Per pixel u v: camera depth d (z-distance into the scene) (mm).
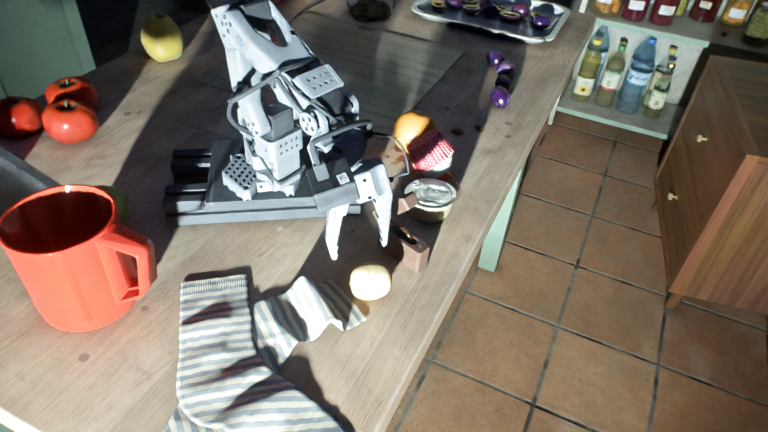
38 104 892
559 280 1898
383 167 603
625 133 2634
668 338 1738
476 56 1199
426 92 1066
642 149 2539
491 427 1483
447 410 1514
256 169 716
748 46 2159
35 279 557
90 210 635
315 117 568
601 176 2365
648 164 2450
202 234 746
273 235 751
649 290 1885
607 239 2067
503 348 1676
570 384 1595
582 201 2229
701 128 1789
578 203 2218
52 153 862
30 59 2054
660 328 1766
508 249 1999
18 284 665
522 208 2177
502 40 1269
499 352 1664
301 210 770
